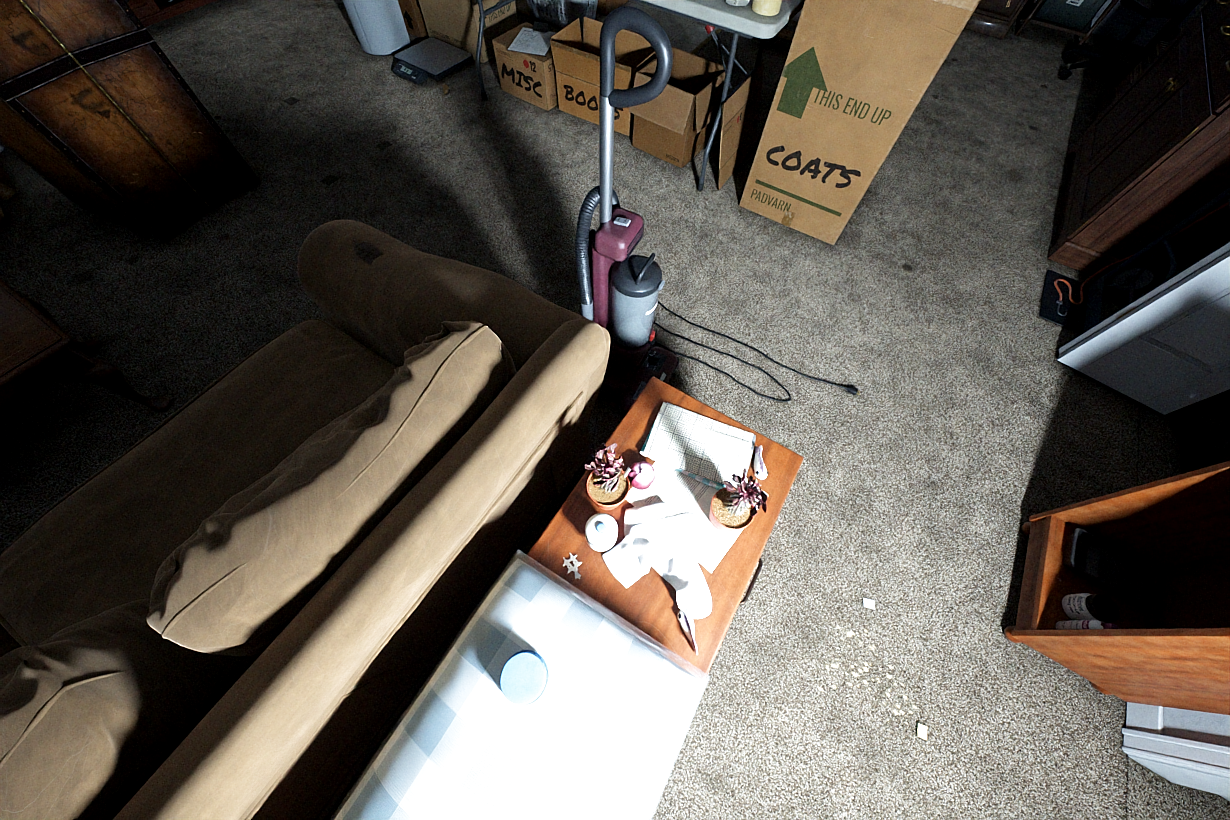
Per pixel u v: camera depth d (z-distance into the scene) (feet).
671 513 3.043
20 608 2.780
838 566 4.594
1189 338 4.930
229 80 8.394
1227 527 3.589
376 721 3.207
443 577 2.691
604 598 2.767
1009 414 5.575
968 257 6.940
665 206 7.217
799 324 6.154
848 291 6.469
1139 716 3.958
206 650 1.737
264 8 9.829
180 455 3.264
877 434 5.379
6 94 4.593
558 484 4.279
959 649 4.267
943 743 3.902
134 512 3.049
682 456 3.200
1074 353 5.756
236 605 1.726
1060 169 8.190
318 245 3.669
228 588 1.723
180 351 5.489
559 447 3.677
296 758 2.123
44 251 6.170
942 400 5.632
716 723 3.901
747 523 2.787
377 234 3.818
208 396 3.520
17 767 1.450
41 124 4.878
